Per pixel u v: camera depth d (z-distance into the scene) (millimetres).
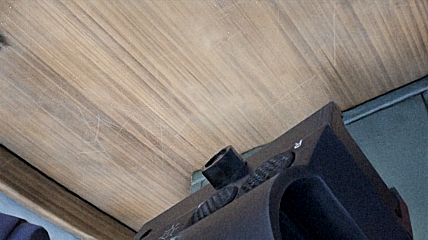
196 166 336
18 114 297
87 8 231
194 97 280
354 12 228
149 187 361
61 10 231
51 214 339
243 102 283
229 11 231
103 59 258
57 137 315
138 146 320
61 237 353
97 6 230
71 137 314
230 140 312
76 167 343
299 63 257
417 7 222
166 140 313
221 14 233
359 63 255
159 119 297
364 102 280
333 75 263
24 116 298
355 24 234
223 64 259
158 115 294
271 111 288
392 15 228
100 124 302
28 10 231
